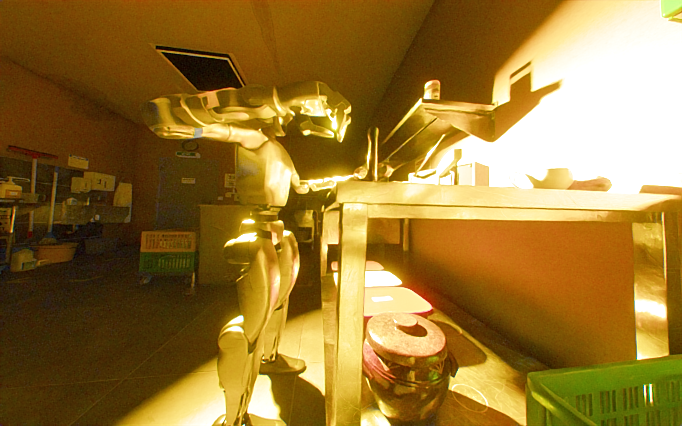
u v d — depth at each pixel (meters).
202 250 1.391
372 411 0.445
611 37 0.514
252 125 3.379
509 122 0.785
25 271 1.854
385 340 0.434
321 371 0.742
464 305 0.979
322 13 1.475
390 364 0.408
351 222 0.298
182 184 3.476
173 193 3.449
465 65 1.044
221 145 3.594
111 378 0.692
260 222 0.605
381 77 2.145
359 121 3.159
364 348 0.480
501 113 0.822
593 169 0.538
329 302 0.995
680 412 0.302
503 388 0.512
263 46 1.776
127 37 1.712
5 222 1.995
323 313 0.883
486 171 0.534
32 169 2.153
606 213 0.376
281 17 1.511
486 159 0.886
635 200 0.361
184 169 3.491
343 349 0.288
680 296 0.382
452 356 0.474
